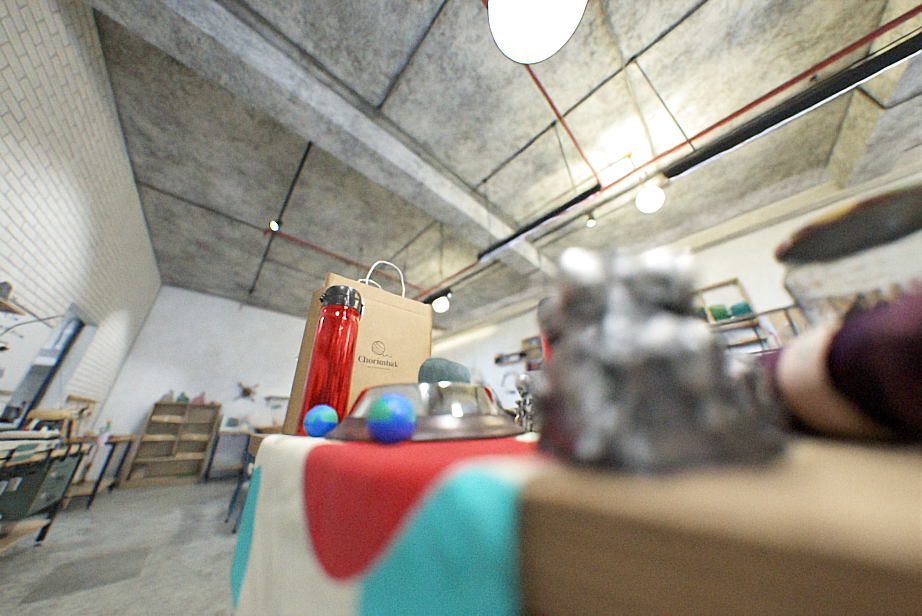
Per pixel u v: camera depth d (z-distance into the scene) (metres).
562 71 1.933
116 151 2.213
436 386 0.273
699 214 3.364
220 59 1.544
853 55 1.802
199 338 4.818
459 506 0.079
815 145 2.460
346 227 3.487
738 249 3.313
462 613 0.066
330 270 4.443
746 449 0.073
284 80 1.713
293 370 5.812
